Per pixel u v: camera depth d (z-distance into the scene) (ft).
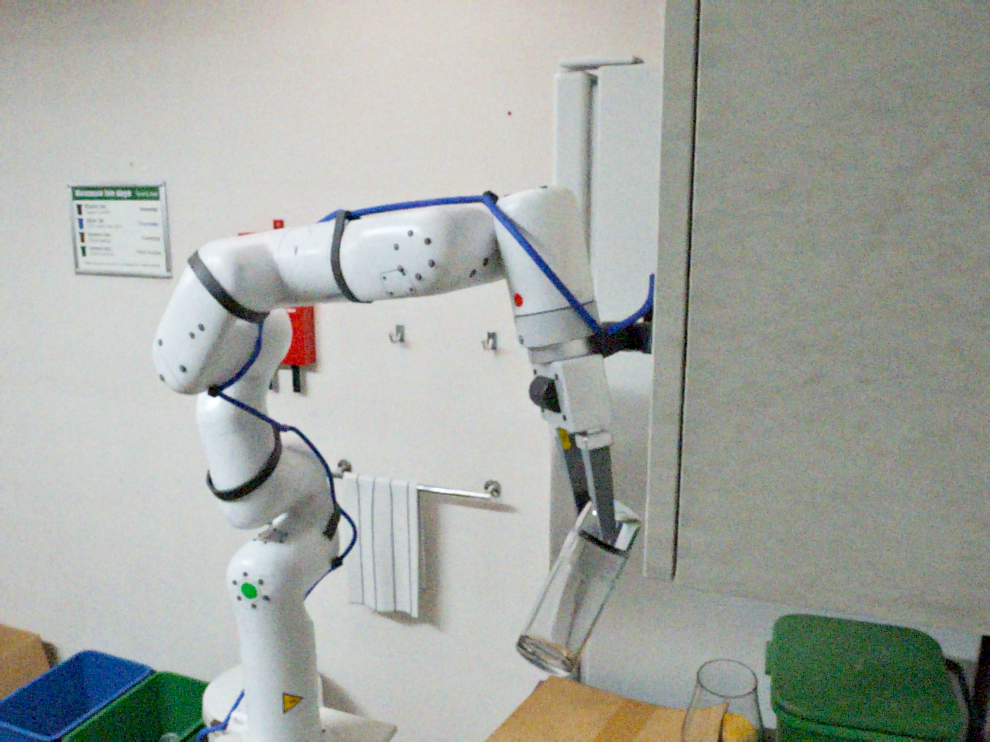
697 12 1.471
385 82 6.025
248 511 3.413
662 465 1.658
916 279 1.420
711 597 3.927
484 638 6.687
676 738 3.736
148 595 7.978
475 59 5.751
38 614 8.649
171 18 6.570
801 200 1.462
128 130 6.943
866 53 1.377
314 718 3.690
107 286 7.371
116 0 6.727
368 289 2.570
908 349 1.447
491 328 6.117
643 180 3.651
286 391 6.893
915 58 1.353
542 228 2.402
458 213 2.496
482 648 6.713
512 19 5.602
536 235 2.405
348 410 6.710
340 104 6.189
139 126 6.894
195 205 6.847
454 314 6.202
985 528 1.459
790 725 2.969
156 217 7.002
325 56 6.154
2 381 8.121
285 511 3.586
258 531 7.308
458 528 6.564
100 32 6.848
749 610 3.873
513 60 5.657
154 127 6.840
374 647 7.108
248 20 6.324
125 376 7.508
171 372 3.059
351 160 6.250
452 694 6.914
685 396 1.609
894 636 3.353
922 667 3.137
